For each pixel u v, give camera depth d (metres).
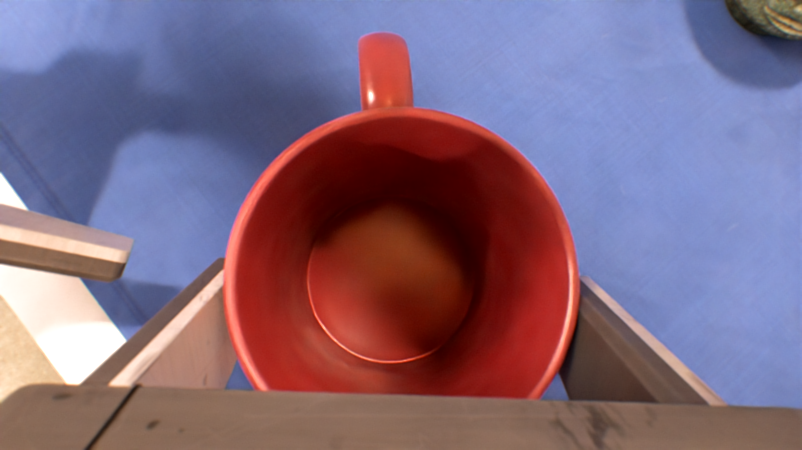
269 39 0.197
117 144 0.186
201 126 0.190
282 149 0.192
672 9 0.216
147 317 0.180
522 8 0.209
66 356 0.178
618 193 0.203
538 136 0.202
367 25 0.201
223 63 0.194
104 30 0.191
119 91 0.189
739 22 0.216
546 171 0.201
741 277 0.203
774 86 0.216
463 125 0.098
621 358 0.079
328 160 0.113
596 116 0.206
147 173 0.186
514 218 0.122
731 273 0.203
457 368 0.143
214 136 0.190
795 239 0.208
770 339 0.201
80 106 0.187
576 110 0.205
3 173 0.181
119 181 0.185
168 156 0.187
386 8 0.203
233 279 0.091
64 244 0.095
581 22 0.211
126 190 0.184
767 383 0.199
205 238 0.185
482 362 0.131
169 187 0.186
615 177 0.203
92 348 0.179
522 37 0.207
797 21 0.189
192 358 0.079
